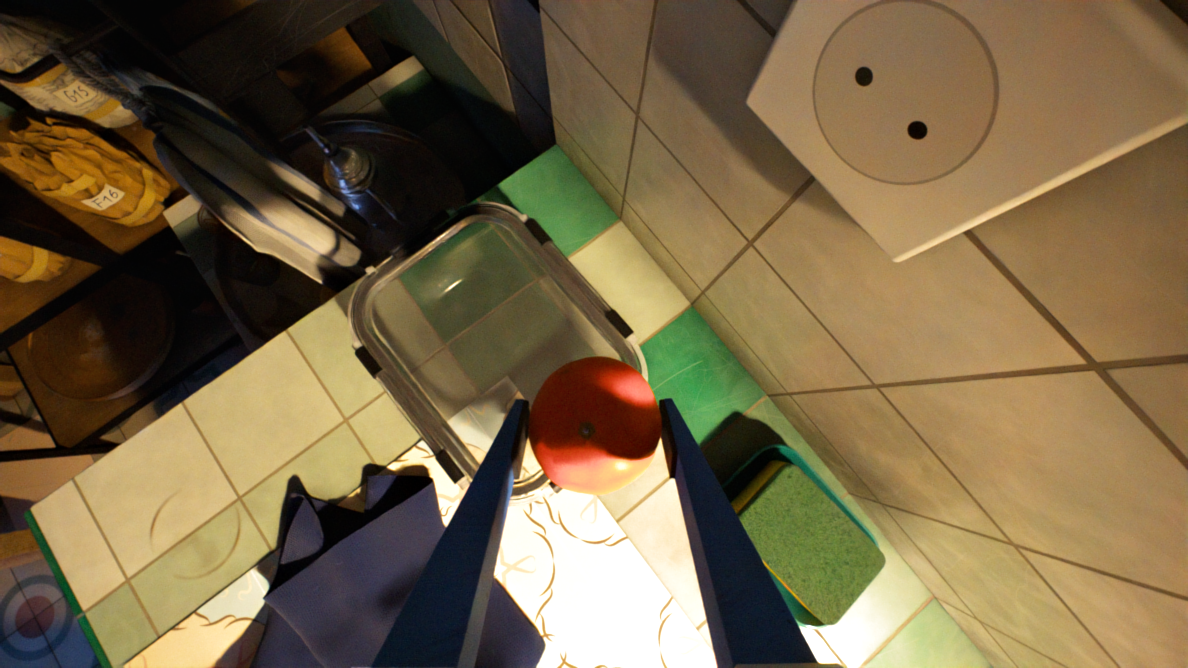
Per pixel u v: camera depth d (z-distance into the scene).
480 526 0.119
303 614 0.303
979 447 0.188
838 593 0.291
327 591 0.306
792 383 0.305
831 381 0.258
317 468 0.344
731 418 0.357
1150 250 0.099
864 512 0.346
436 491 0.341
